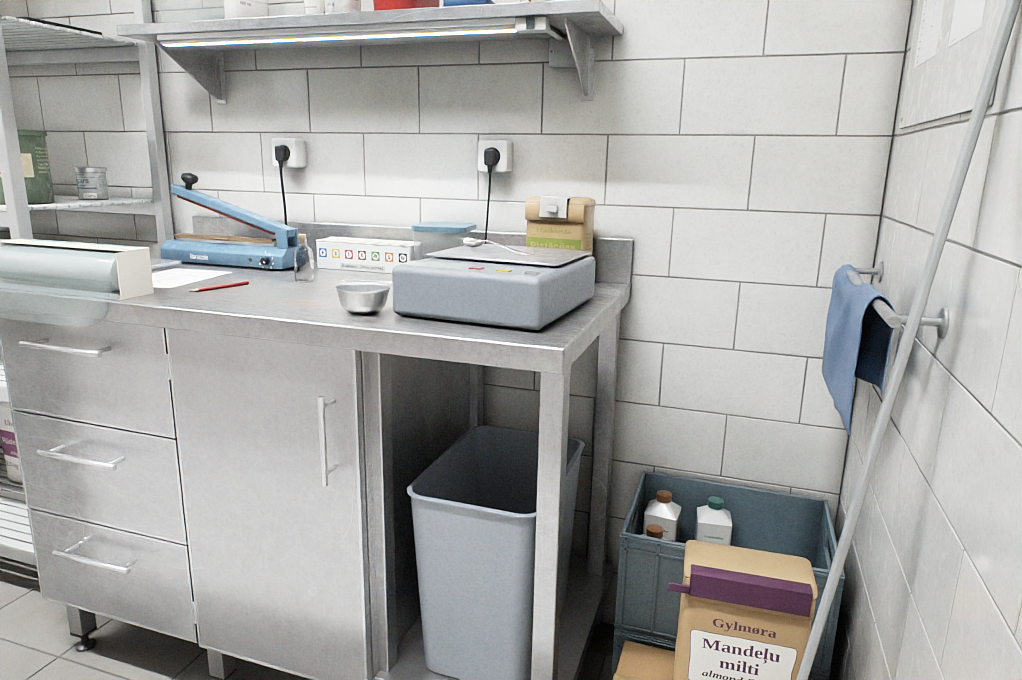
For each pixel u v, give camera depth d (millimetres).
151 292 1316
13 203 1483
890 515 1045
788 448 1504
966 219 827
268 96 1724
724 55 1372
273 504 1265
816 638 922
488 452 1556
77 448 1402
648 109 1441
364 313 1165
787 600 1052
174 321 1204
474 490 1551
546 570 1155
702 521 1483
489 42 1516
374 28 1356
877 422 845
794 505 1509
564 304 1158
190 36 1495
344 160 1696
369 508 1227
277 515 1268
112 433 1360
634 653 1321
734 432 1534
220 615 1376
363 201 1704
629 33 1420
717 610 1097
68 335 1338
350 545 1228
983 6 819
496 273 1078
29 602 1788
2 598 1802
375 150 1663
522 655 1248
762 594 1061
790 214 1398
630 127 1460
